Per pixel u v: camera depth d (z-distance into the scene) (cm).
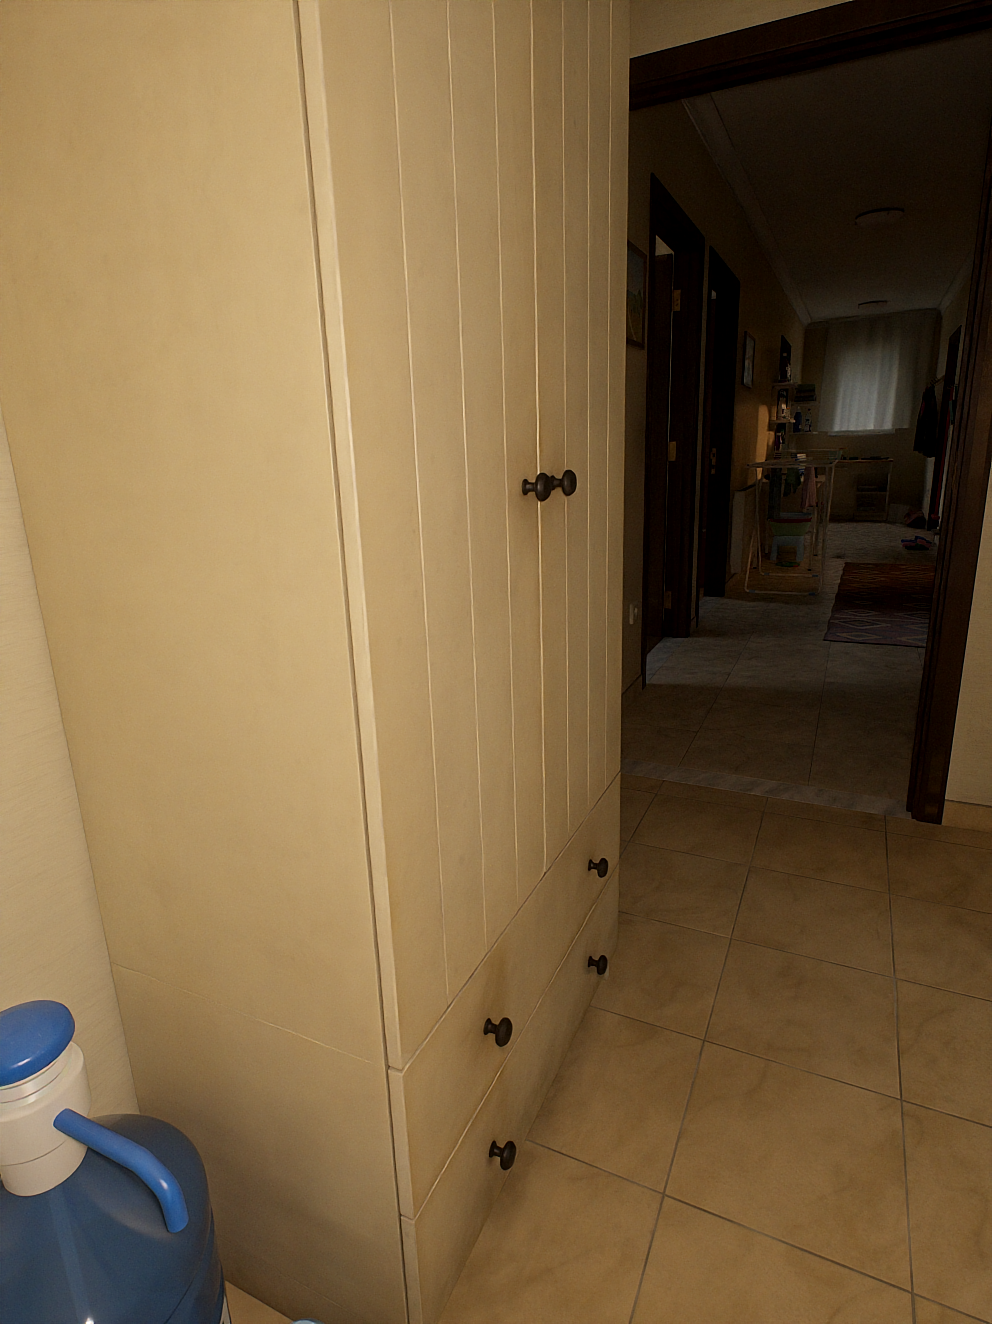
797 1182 113.3
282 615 67.6
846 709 308.7
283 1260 94.7
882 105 350.6
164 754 79.9
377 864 70.5
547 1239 106.4
